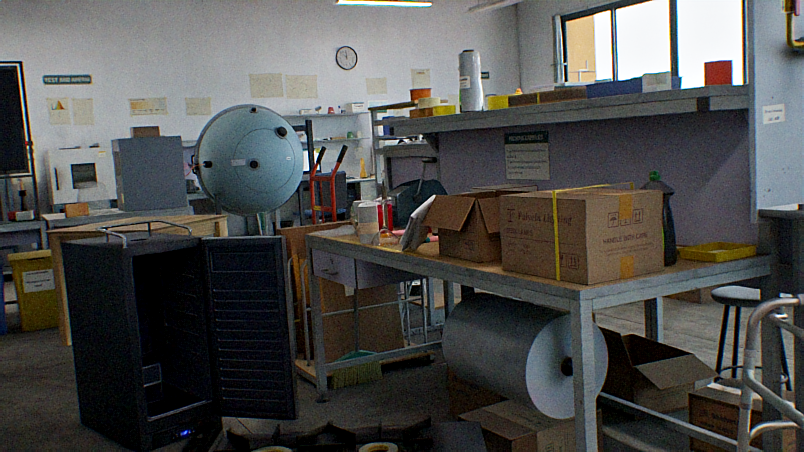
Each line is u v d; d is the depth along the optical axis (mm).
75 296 3464
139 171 6408
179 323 3521
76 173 8680
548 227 2122
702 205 2513
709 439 2597
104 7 8826
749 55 1992
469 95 3380
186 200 6604
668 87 2360
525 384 2426
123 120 8998
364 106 10437
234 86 9585
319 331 3660
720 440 2558
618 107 2449
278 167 7038
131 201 6393
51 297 5719
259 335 3273
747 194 2362
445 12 10938
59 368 4600
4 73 5904
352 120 10366
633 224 2085
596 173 2928
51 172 8150
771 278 2322
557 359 2468
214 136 7019
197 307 3396
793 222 2332
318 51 10077
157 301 3637
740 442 2039
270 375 3280
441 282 6556
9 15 8384
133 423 3198
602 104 2508
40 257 5612
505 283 2251
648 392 3220
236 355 3319
